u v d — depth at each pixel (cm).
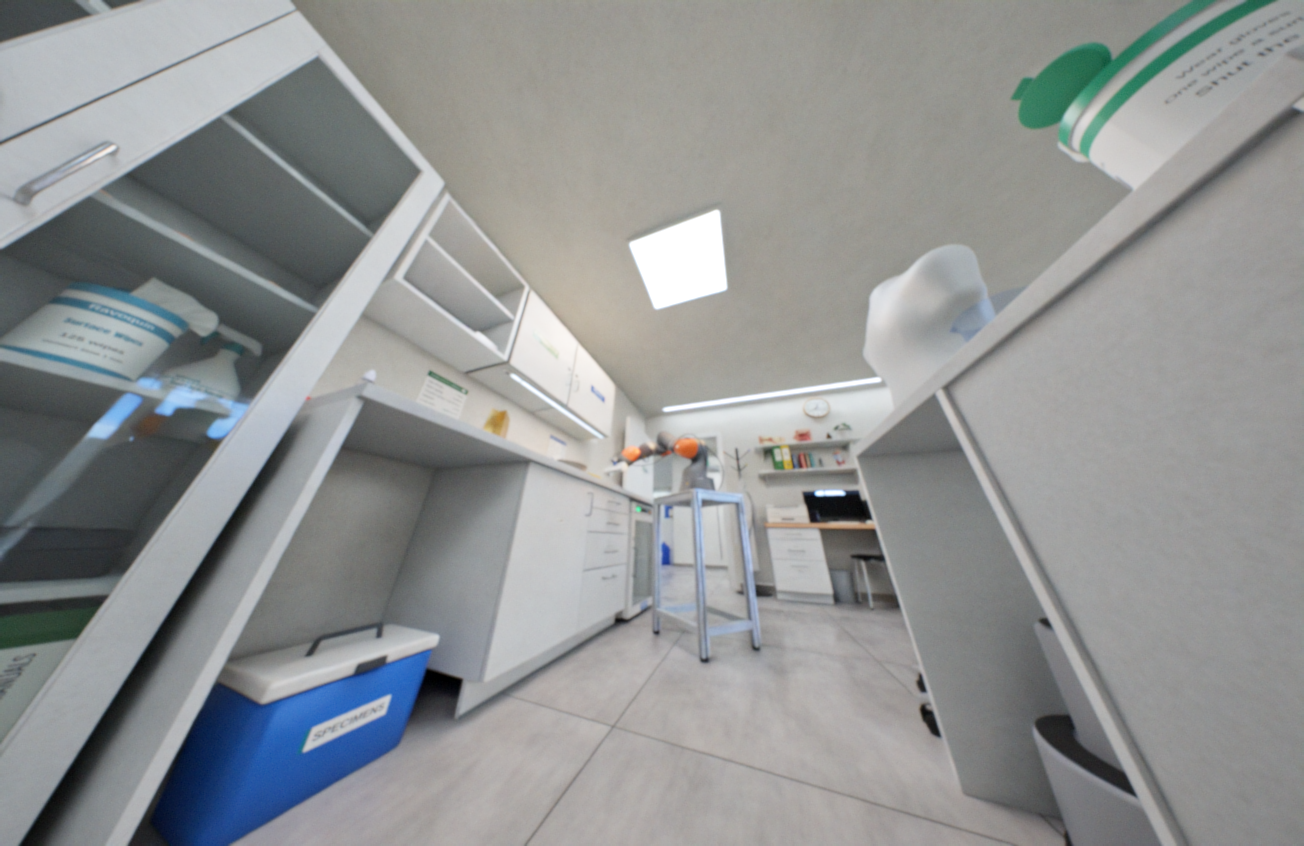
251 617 77.1
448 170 144.6
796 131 127.4
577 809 53.7
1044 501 36.5
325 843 46.6
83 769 41.1
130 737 40.1
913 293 71.5
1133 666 29.8
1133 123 27.4
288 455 60.6
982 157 134.2
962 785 59.9
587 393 208.4
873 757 68.9
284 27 65.7
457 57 110.2
